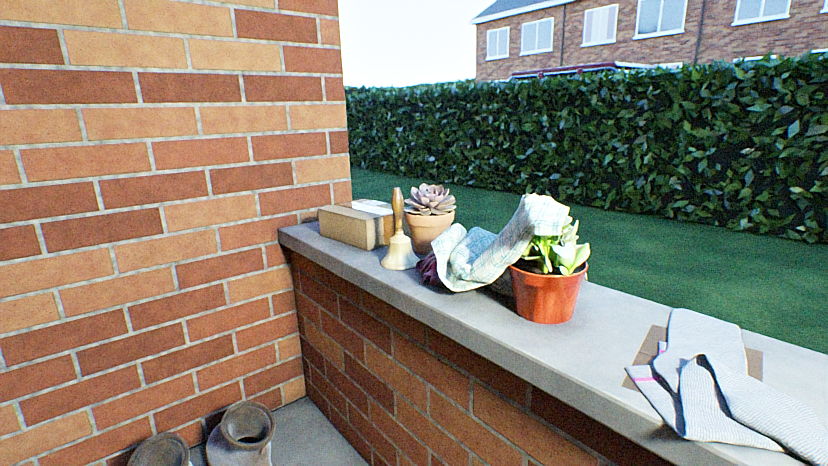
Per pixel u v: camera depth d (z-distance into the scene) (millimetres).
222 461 1014
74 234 920
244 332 1203
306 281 1181
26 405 926
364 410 1049
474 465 741
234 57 1048
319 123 1220
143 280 1019
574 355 547
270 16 1081
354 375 1055
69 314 942
